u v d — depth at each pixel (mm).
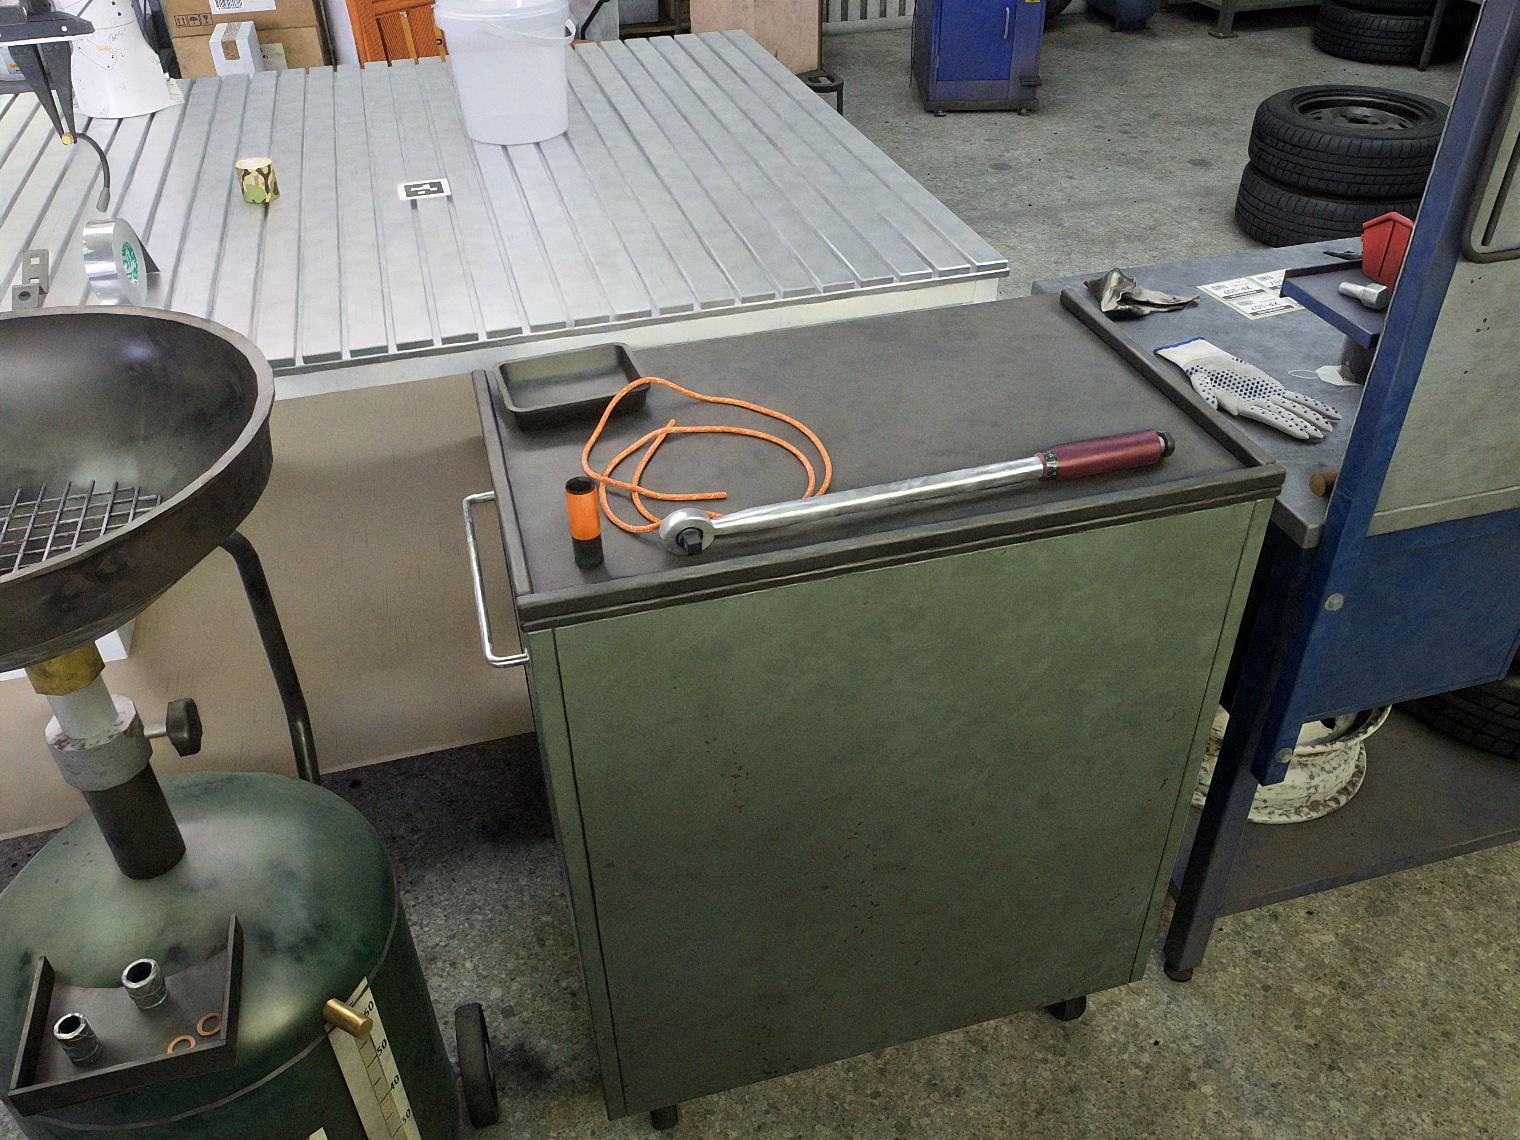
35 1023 950
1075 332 1415
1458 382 1182
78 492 980
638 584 1018
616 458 1201
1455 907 1842
